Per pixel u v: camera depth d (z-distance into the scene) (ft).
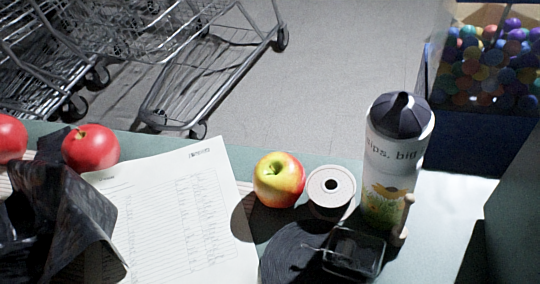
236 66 6.950
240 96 6.448
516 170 1.261
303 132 5.795
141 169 1.954
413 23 7.112
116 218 1.768
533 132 1.166
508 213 1.286
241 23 7.778
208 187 1.837
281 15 7.784
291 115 6.040
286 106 6.175
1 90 6.357
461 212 1.619
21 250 1.617
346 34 7.145
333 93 6.230
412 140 1.121
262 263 1.543
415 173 1.291
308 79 6.507
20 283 1.626
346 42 6.999
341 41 7.034
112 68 7.368
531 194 1.129
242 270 1.563
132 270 1.619
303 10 7.801
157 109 5.946
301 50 7.010
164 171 1.929
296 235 1.593
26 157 2.109
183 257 1.628
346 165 1.839
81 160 1.775
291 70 6.702
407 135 1.111
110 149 1.844
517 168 1.255
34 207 1.801
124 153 2.058
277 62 6.881
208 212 1.752
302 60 6.833
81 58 6.399
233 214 1.729
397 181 1.292
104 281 1.603
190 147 2.025
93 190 1.706
